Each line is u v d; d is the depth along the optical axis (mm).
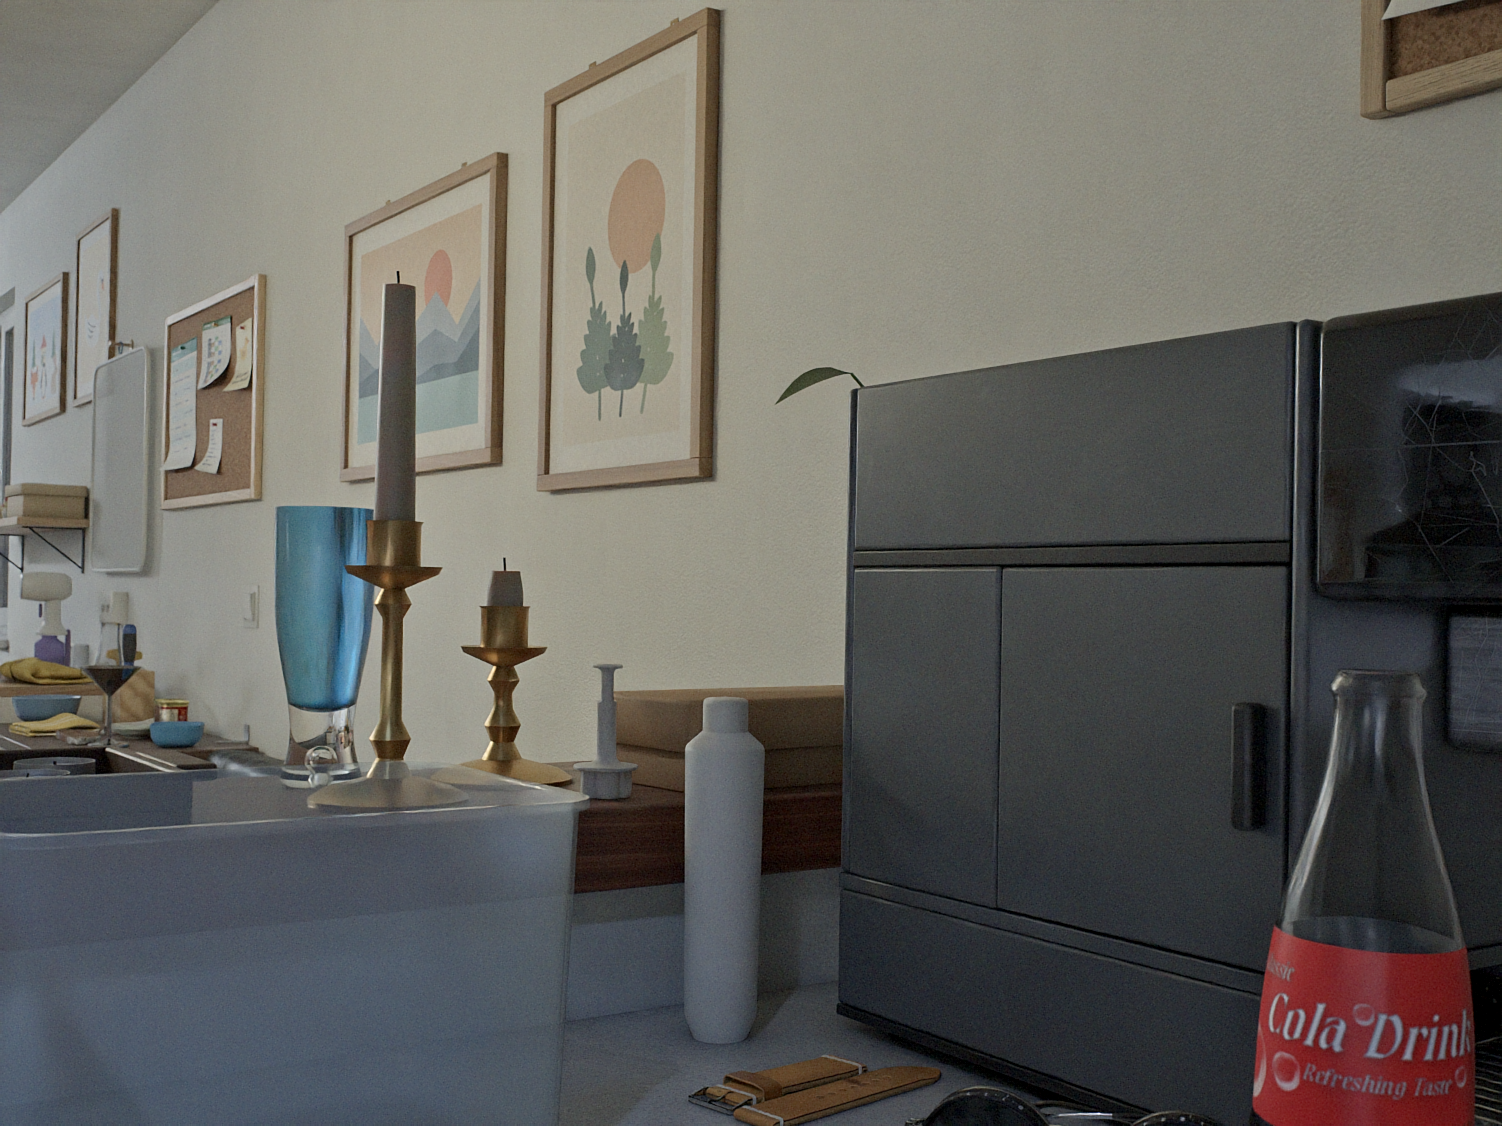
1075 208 1462
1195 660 669
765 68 1869
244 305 3410
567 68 2268
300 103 3181
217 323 3562
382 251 2785
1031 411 751
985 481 775
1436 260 1168
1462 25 1143
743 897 828
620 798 902
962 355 1582
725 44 1939
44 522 4440
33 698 3710
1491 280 1133
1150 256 1388
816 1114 711
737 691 1013
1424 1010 430
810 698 972
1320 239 1248
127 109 4307
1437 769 676
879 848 834
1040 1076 737
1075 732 723
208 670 3603
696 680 1962
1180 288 1360
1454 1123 432
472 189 2491
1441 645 677
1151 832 686
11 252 5594
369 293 2831
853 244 1727
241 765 2959
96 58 4055
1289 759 635
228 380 3491
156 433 4001
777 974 952
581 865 855
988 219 1555
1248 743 633
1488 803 697
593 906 882
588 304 2180
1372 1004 430
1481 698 662
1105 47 1436
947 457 798
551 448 2259
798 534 1797
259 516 3334
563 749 2235
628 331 2091
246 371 3380
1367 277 1214
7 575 5905
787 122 1831
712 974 825
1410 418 591
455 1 2585
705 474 1936
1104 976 706
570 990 874
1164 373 686
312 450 3083
